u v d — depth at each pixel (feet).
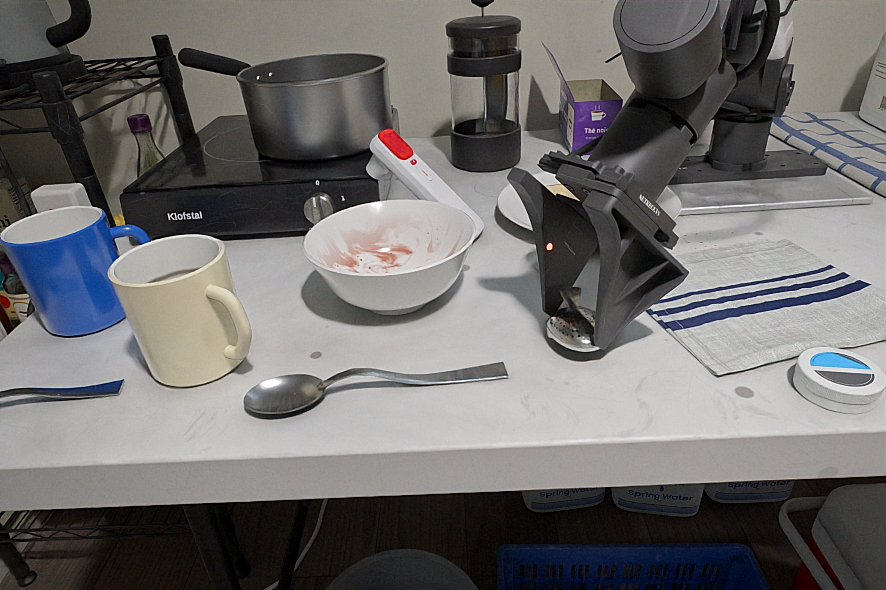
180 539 3.901
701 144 2.768
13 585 3.685
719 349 1.419
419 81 3.184
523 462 1.230
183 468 1.242
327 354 1.515
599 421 1.246
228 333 1.425
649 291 1.357
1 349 1.632
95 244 1.591
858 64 3.133
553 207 1.436
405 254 1.844
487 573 3.554
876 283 1.642
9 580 3.717
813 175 2.278
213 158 2.352
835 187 2.169
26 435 1.321
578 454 1.217
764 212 2.087
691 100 1.256
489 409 1.300
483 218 2.196
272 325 1.651
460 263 1.563
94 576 3.704
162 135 3.342
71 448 1.276
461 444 1.215
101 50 3.106
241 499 1.293
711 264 1.760
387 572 2.781
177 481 1.263
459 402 1.326
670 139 1.264
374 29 3.049
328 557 3.716
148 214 2.107
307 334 1.601
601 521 3.818
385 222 1.846
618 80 3.179
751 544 3.610
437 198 1.956
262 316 1.696
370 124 2.236
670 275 1.335
